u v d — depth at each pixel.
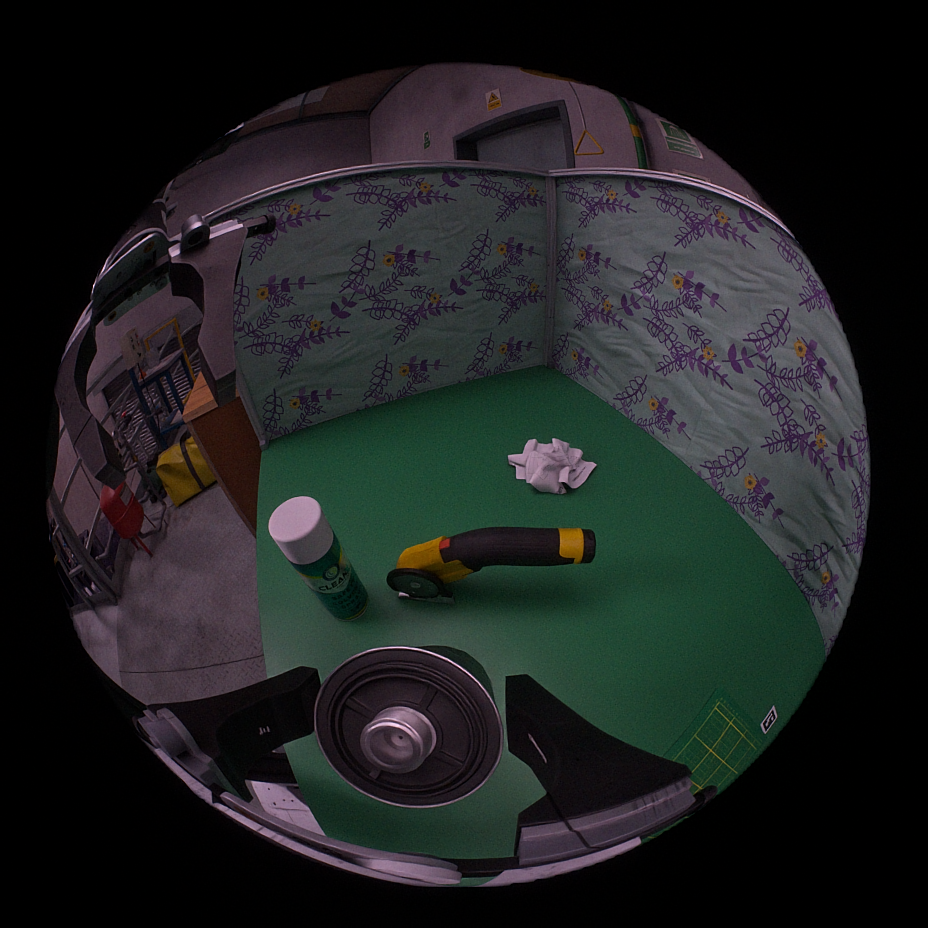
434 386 0.864
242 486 0.985
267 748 0.077
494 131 1.430
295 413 0.743
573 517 0.522
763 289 0.277
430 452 0.668
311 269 0.554
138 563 1.276
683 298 0.455
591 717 0.291
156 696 0.706
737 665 0.281
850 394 0.149
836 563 0.219
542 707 0.087
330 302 0.620
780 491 0.373
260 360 0.625
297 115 1.979
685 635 0.344
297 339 0.638
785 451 0.348
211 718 0.062
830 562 0.239
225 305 0.094
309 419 0.770
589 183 0.490
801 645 0.237
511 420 0.737
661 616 0.374
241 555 1.367
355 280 0.612
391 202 0.522
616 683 0.318
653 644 0.346
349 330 0.679
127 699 0.094
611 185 0.443
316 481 0.624
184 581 1.228
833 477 0.238
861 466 0.142
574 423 0.718
